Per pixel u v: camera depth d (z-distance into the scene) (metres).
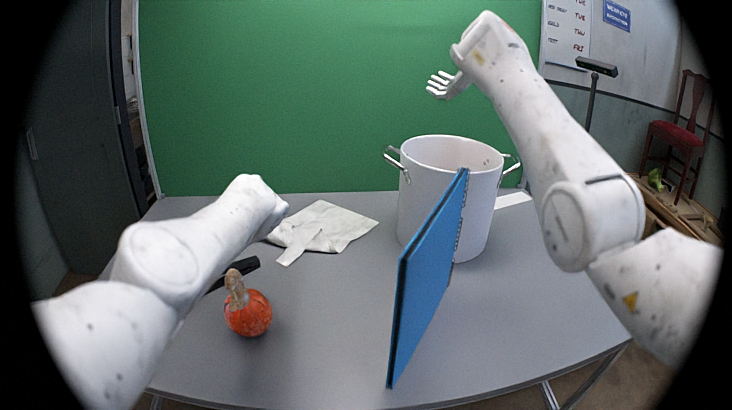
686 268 0.124
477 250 0.892
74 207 1.392
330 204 1.162
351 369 0.583
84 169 1.329
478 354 0.606
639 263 0.168
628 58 1.447
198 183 1.176
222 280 0.771
